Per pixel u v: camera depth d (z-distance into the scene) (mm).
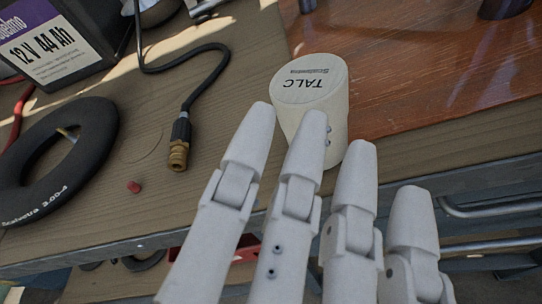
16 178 349
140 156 295
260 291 54
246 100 272
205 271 53
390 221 79
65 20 417
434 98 183
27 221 286
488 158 152
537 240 329
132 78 423
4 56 471
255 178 77
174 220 223
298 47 281
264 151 77
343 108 144
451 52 198
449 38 206
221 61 319
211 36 389
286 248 61
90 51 459
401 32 230
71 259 268
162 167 268
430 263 69
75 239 262
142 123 333
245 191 68
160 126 312
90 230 260
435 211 324
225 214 62
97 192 291
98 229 256
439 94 183
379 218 342
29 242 290
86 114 345
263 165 76
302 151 79
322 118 88
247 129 78
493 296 772
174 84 355
